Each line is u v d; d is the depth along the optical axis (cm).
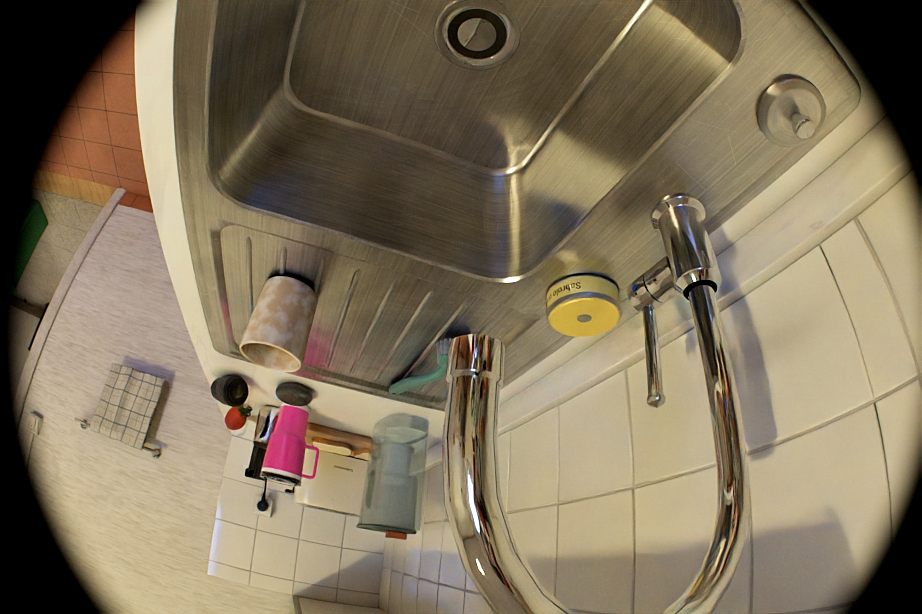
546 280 45.9
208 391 134.0
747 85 22.8
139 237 142.6
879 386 21.1
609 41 35.8
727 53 22.1
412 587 100.0
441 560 88.0
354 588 125.3
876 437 20.2
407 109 45.7
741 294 37.0
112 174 135.6
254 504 121.6
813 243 29.2
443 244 46.2
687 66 26.3
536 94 43.0
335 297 52.6
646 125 30.7
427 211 47.1
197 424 127.2
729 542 19.9
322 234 41.4
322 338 62.6
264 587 112.3
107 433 103.7
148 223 147.0
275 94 40.9
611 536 44.8
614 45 36.0
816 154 26.2
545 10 33.7
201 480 119.6
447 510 15.7
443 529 92.1
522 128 47.3
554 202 43.5
